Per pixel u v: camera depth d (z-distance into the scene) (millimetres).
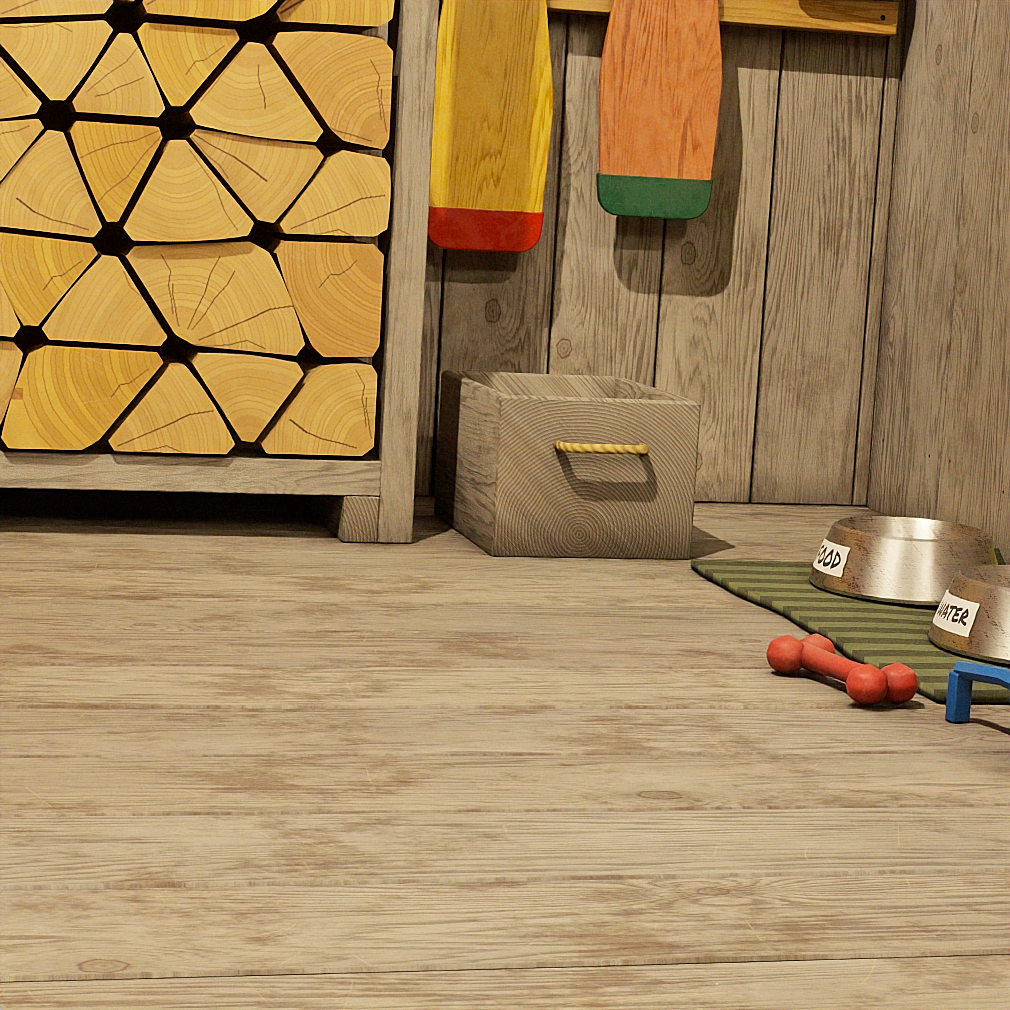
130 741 1541
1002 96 2623
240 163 2360
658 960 1158
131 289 2336
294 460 2414
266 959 1125
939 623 1977
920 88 2849
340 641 1913
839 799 1493
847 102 2898
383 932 1176
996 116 2638
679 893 1270
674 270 2877
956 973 1163
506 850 1334
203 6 2310
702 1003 1099
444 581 2235
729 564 2372
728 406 2920
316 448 2415
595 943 1177
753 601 2204
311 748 1550
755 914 1240
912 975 1156
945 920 1248
